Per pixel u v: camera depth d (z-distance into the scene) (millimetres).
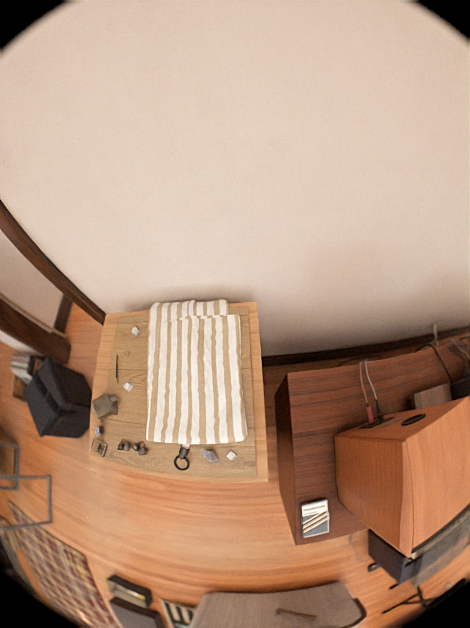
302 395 545
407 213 334
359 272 518
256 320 508
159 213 347
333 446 468
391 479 202
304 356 1121
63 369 1041
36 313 1152
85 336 1401
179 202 332
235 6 62
